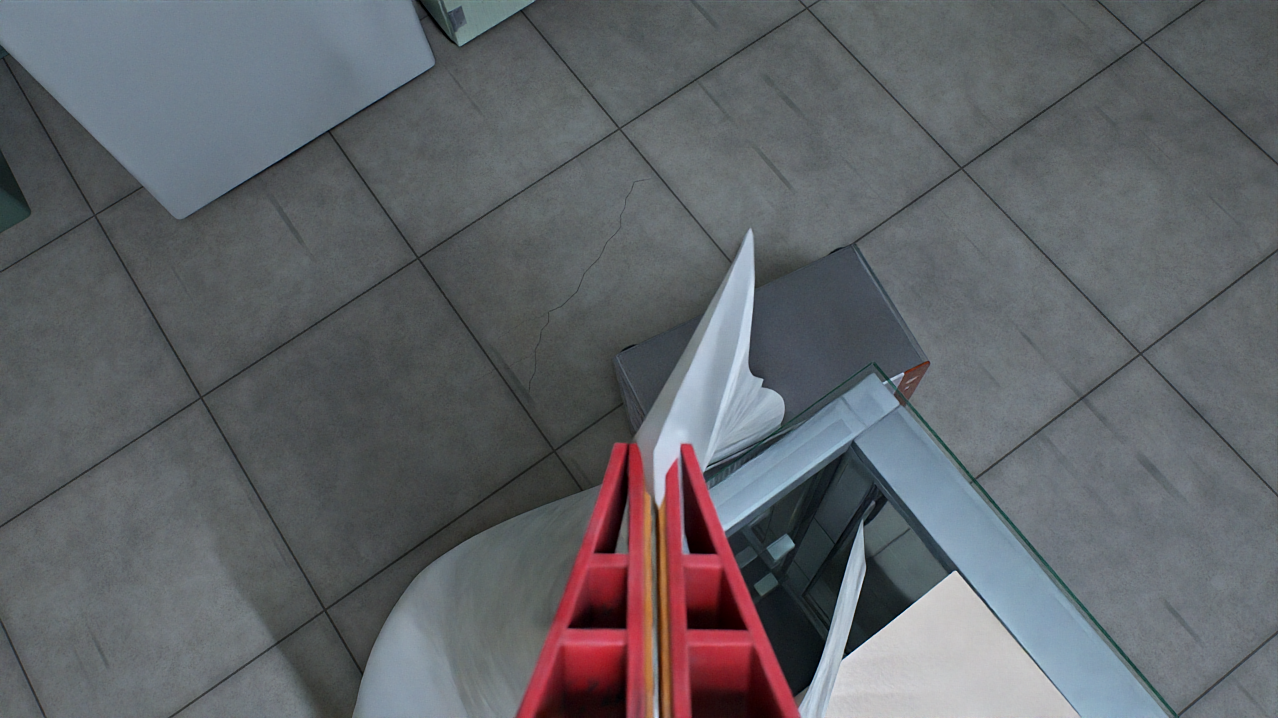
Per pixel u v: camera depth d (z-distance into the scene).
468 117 1.799
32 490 1.610
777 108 1.771
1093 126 1.726
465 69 1.834
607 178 1.743
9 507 1.602
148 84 1.454
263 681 1.491
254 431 1.623
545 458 1.582
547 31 1.852
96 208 1.778
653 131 1.769
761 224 1.698
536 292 1.678
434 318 1.672
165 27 1.398
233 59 1.510
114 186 1.791
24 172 1.811
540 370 1.632
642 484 0.143
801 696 0.574
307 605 1.525
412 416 1.617
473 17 1.711
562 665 0.122
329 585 1.534
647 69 1.813
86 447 1.629
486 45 1.849
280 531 1.566
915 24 1.814
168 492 1.596
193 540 1.568
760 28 1.829
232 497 1.588
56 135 1.834
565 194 1.737
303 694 1.482
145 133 1.519
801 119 1.761
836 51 1.804
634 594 0.126
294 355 1.663
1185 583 1.468
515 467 1.580
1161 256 1.640
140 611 1.536
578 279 1.682
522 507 1.558
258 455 1.609
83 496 1.602
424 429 1.609
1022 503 1.519
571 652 0.121
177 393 1.652
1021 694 0.568
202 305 1.703
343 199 1.757
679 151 1.753
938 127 1.741
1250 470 1.517
